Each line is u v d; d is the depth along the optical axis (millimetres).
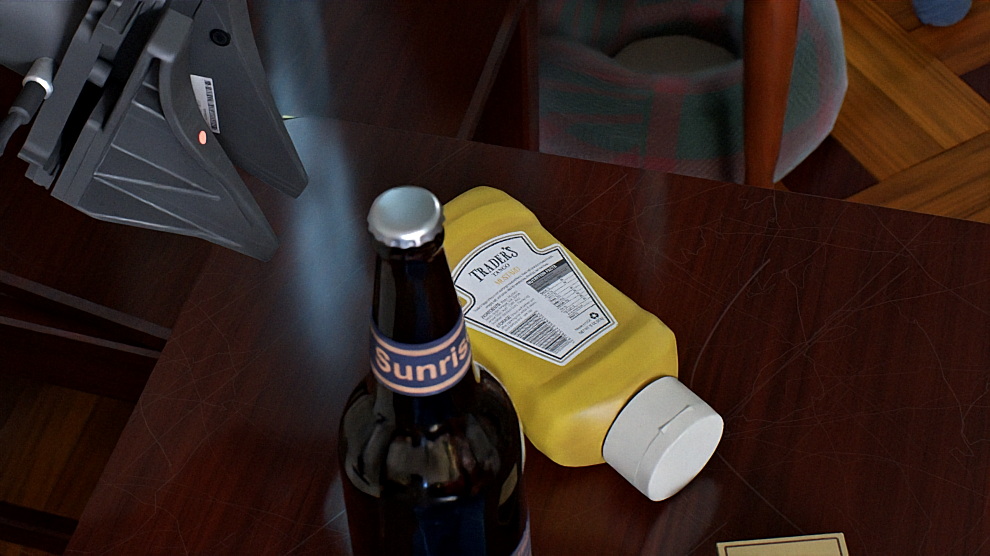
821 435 786
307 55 1409
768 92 1622
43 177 739
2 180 1346
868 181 1890
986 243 850
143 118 728
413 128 1346
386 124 1351
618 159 1817
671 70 1973
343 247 882
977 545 744
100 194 754
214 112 777
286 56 1410
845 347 817
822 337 821
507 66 1546
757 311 835
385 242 560
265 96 766
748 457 782
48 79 711
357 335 845
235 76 761
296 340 846
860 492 766
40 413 1779
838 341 819
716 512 765
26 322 1282
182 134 712
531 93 1577
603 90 1810
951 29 2030
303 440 808
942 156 1905
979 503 757
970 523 751
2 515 1475
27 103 702
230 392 830
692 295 844
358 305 857
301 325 852
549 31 1946
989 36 2018
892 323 823
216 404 826
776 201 878
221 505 789
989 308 824
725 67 1818
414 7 1436
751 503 767
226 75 762
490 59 1391
